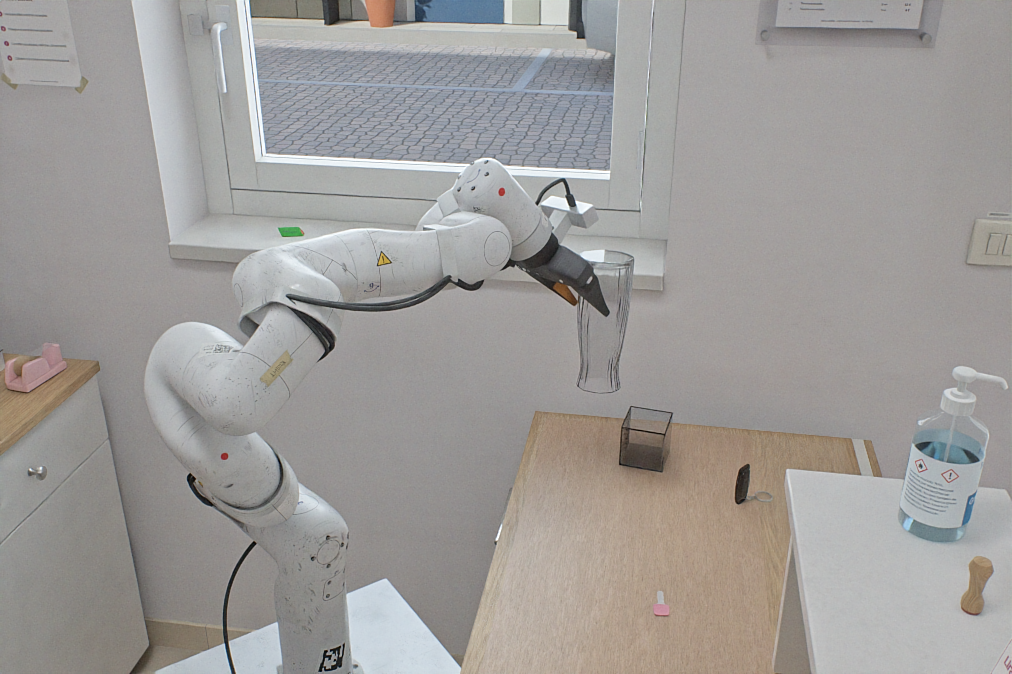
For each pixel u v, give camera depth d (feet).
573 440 5.959
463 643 7.451
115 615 7.144
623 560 4.952
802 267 5.766
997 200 5.425
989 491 3.818
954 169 5.393
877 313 5.809
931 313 5.755
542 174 6.391
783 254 5.752
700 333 6.051
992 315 5.701
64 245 6.549
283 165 6.633
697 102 5.467
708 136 5.536
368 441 6.811
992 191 5.410
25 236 6.570
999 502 3.754
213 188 6.807
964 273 5.625
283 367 3.460
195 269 6.460
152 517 7.435
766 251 5.761
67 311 6.769
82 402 6.524
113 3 5.792
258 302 3.470
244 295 3.594
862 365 5.963
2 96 6.165
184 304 6.588
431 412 6.624
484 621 4.573
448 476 6.823
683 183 5.672
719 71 5.378
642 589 4.758
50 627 6.380
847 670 2.987
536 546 5.051
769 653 4.385
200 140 6.672
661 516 5.279
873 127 5.369
